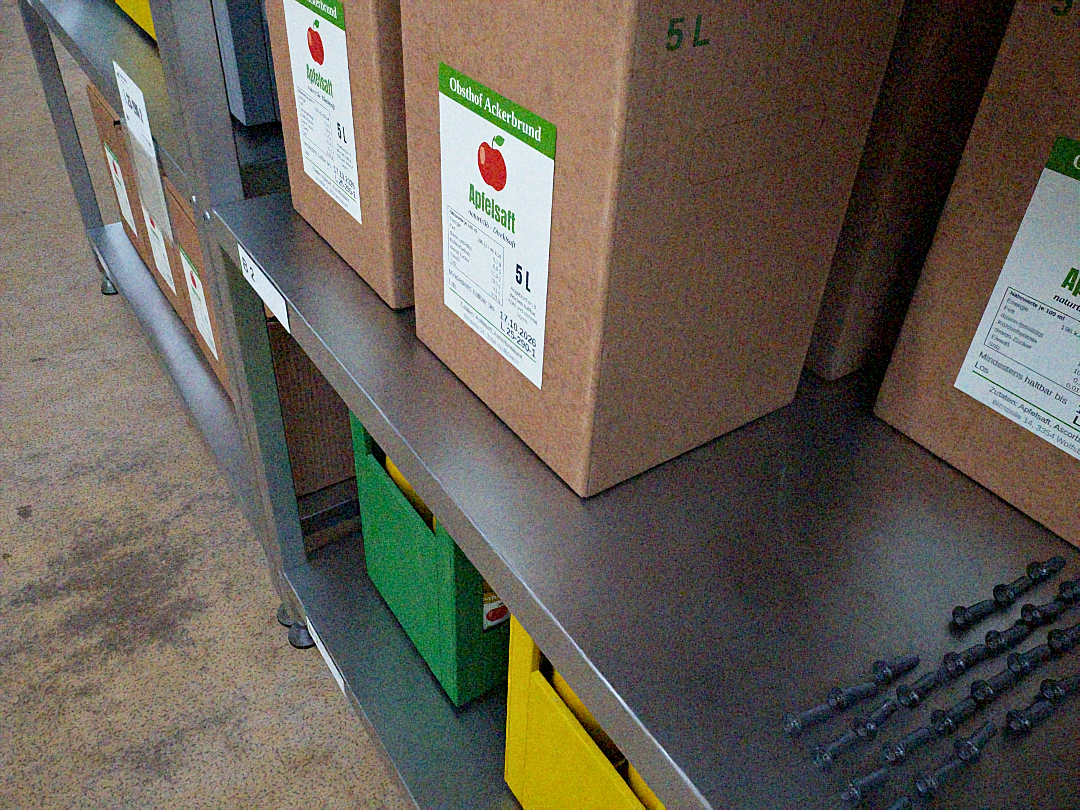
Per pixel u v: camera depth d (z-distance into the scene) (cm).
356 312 60.0
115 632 108.1
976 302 45.5
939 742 36.3
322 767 95.6
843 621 41.1
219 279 77.4
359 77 52.7
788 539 45.1
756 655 39.3
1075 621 41.7
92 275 173.7
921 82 44.5
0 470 129.4
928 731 36.1
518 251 43.5
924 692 37.6
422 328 56.5
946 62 44.6
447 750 82.7
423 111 46.9
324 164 62.2
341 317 59.5
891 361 51.1
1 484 127.2
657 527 45.3
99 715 99.2
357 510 109.8
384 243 57.7
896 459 50.5
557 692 66.3
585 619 40.5
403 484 82.9
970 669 39.3
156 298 142.1
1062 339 42.4
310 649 107.4
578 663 39.5
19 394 143.5
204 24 64.1
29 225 188.6
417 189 50.6
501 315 47.1
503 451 49.4
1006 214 42.7
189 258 115.4
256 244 66.9
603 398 42.7
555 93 36.9
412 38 45.4
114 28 108.1
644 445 47.0
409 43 45.8
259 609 111.8
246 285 77.2
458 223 47.7
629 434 45.6
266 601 112.9
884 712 36.6
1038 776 35.4
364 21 49.7
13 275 172.4
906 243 52.0
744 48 35.7
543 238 41.2
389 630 93.1
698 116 36.2
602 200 36.6
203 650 106.6
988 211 43.4
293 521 95.4
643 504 46.6
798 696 37.8
